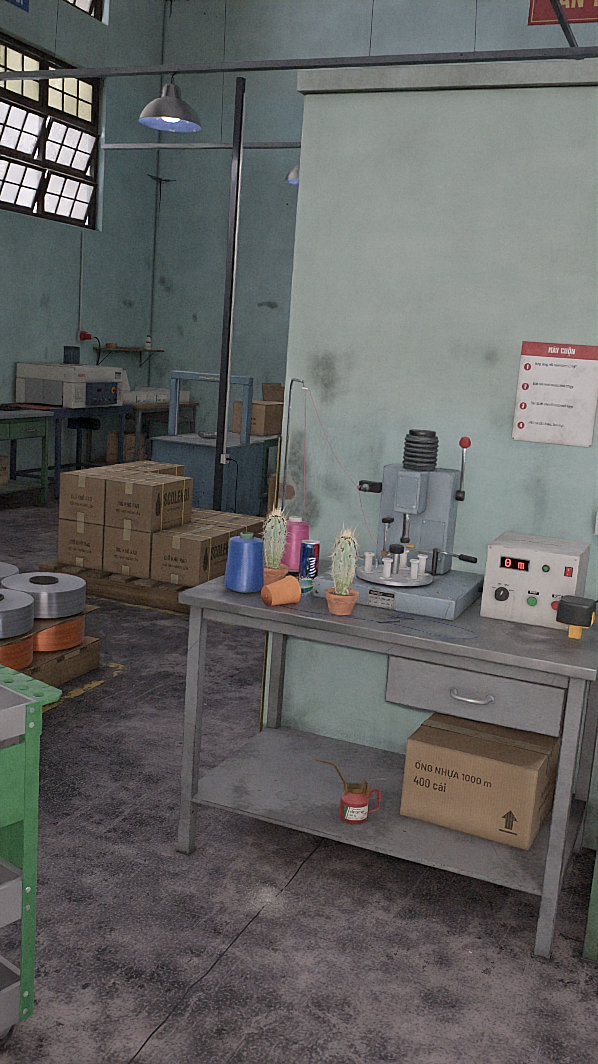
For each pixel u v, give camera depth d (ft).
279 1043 7.191
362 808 9.258
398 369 10.448
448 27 30.333
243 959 8.132
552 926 8.348
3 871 6.914
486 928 8.819
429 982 8.008
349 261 10.483
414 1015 7.598
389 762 10.718
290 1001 7.657
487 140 9.756
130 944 8.223
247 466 25.796
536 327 9.836
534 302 9.808
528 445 10.036
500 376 10.044
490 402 10.122
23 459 30.266
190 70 21.480
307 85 10.297
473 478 10.307
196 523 19.697
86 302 32.110
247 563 9.250
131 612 17.865
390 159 10.156
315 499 11.037
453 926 8.813
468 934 8.708
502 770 9.007
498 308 9.953
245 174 33.609
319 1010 7.577
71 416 28.858
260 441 26.541
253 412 28.049
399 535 9.972
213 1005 7.548
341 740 11.220
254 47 32.829
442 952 8.420
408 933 8.659
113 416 34.461
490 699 8.235
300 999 7.688
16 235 28.573
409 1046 7.256
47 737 12.213
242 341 34.562
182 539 18.190
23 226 28.797
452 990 7.928
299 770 10.356
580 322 9.667
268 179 33.315
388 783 10.199
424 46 30.694
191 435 26.810
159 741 12.334
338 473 10.885
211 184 34.148
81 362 32.310
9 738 6.401
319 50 31.995
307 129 10.450
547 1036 7.470
